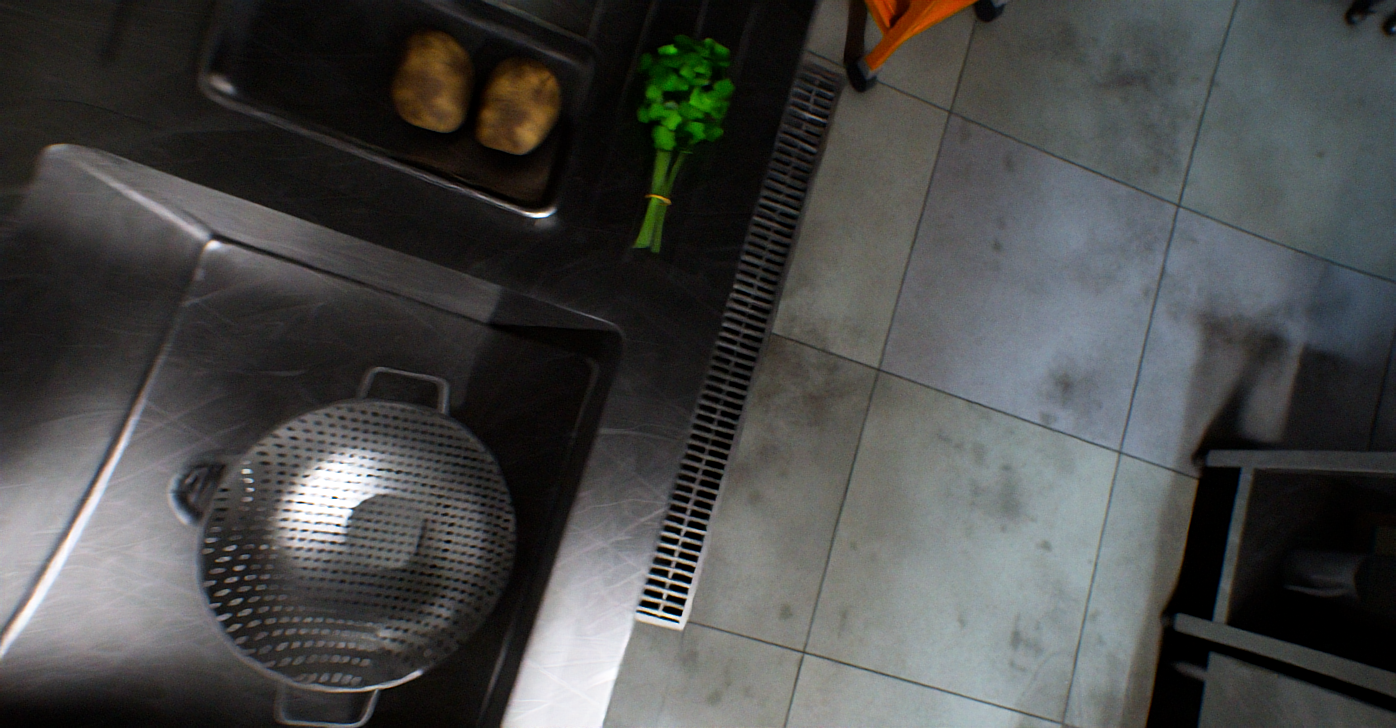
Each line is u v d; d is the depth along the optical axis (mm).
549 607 699
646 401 734
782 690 1614
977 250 1794
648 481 729
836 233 1716
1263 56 2009
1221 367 1924
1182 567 1858
